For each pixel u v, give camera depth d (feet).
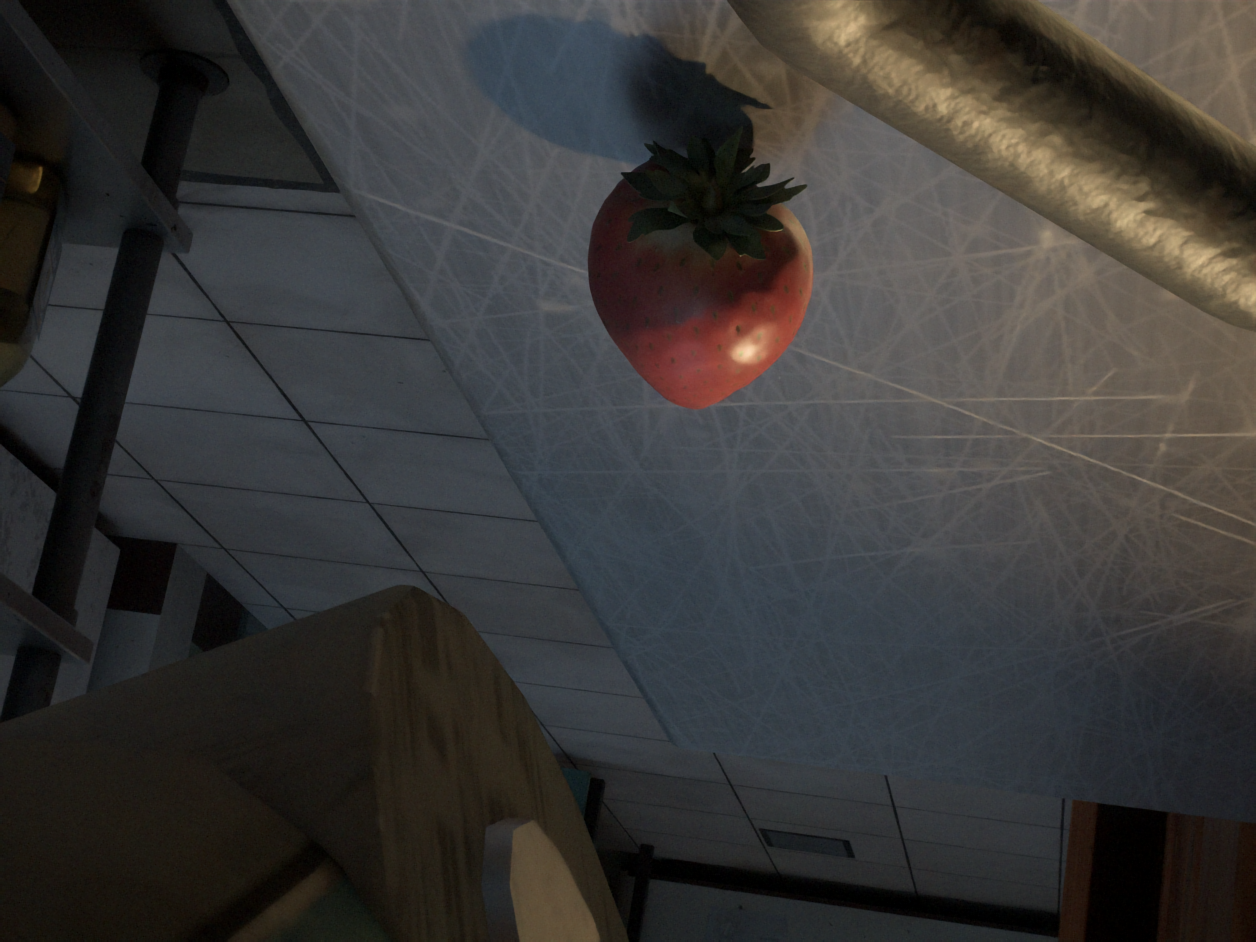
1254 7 0.685
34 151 6.682
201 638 13.076
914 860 17.414
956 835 16.290
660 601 1.387
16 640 6.629
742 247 0.784
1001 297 0.904
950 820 15.856
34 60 6.135
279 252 8.565
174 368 9.963
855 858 17.747
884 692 1.495
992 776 1.662
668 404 1.076
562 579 11.971
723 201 0.802
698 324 0.790
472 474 10.613
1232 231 0.460
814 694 1.531
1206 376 0.940
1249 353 0.912
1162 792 1.618
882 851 17.302
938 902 18.910
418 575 12.377
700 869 19.400
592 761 16.079
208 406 10.359
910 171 0.819
